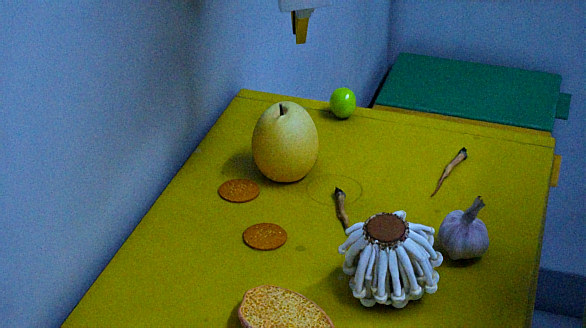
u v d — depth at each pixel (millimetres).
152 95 1230
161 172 1289
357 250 1075
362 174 1315
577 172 2631
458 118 2314
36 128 975
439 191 1282
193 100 1363
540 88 2444
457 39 2588
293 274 1135
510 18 2525
